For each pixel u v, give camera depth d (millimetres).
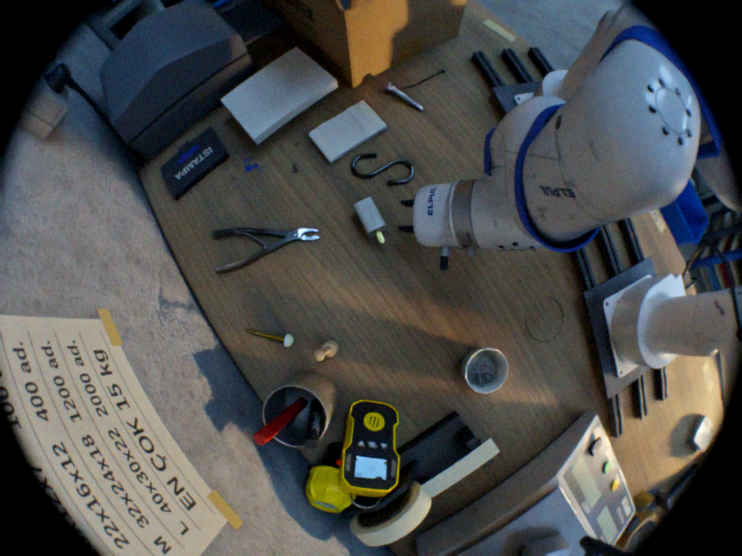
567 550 289
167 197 504
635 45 97
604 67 112
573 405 451
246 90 463
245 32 456
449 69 511
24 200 189
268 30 455
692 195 1105
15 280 153
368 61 465
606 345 433
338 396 466
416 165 495
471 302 473
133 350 277
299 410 426
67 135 308
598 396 450
